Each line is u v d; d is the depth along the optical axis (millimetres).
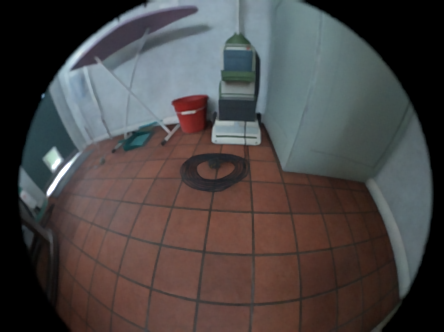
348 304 192
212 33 405
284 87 456
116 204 470
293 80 353
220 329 216
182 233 399
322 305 222
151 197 493
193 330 211
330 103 273
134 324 190
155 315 226
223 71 489
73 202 475
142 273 305
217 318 238
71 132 758
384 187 368
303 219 417
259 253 355
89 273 257
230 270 327
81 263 270
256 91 682
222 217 435
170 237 389
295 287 278
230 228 410
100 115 772
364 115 246
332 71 179
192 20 299
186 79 706
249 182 533
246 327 218
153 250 357
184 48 492
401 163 226
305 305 236
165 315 231
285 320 218
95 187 549
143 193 508
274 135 691
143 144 796
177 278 308
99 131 986
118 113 863
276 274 311
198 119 774
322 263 309
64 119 568
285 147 534
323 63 171
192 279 309
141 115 929
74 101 500
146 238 381
